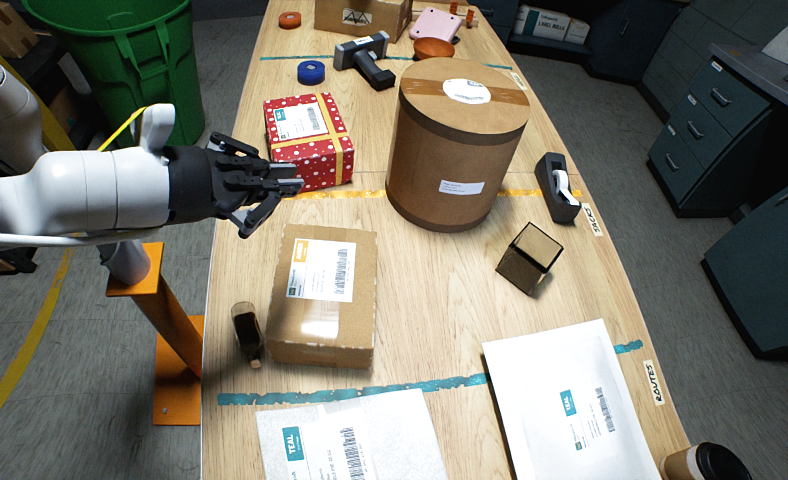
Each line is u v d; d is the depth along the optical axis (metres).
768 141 1.718
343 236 0.652
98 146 1.971
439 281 0.732
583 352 0.618
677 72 2.631
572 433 0.526
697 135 1.911
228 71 2.477
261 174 0.452
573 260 0.796
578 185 0.929
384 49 1.106
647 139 2.659
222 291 0.665
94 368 1.300
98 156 0.287
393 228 0.787
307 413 0.442
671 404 0.627
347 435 0.433
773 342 1.555
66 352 1.315
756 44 2.090
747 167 1.874
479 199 0.735
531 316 0.711
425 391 0.613
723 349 1.690
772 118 1.587
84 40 1.309
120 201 0.296
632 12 2.494
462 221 0.773
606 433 0.526
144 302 0.877
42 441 1.144
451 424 0.586
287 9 1.301
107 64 1.397
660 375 0.661
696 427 1.444
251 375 0.591
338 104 0.987
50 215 0.260
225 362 0.595
